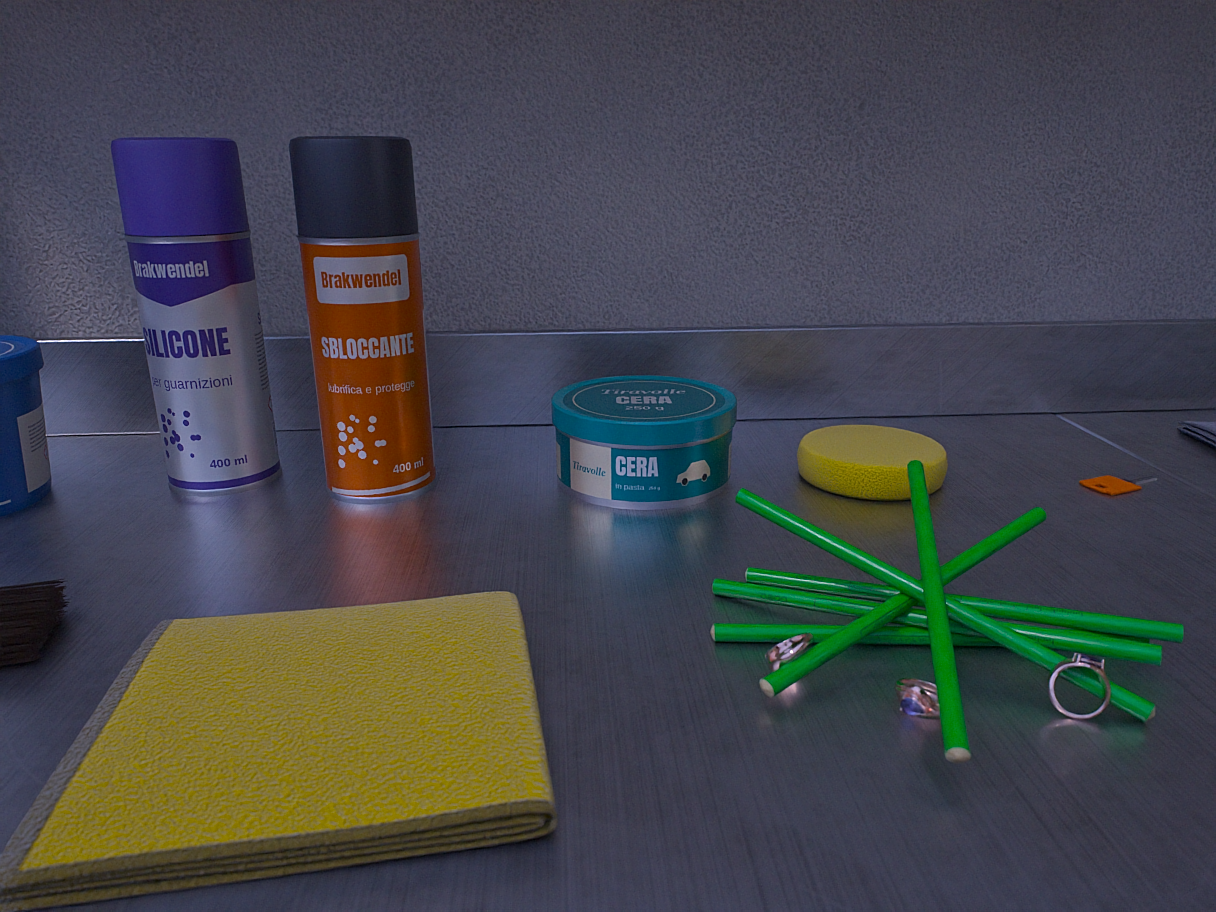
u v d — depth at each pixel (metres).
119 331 0.633
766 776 0.286
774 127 0.619
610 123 0.611
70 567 0.434
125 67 0.580
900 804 0.274
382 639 0.348
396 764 0.276
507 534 0.470
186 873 0.242
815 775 0.287
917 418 0.673
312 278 0.478
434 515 0.495
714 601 0.399
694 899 0.239
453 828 0.253
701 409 0.512
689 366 0.653
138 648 0.348
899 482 0.506
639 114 0.610
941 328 0.656
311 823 0.253
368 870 0.249
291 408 0.643
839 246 0.648
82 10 0.568
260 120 0.595
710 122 0.615
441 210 0.621
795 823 0.266
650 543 0.458
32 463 0.509
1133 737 0.305
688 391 0.551
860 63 0.609
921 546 0.364
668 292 0.650
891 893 0.241
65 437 0.636
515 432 0.643
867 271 0.655
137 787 0.267
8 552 0.451
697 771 0.289
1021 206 0.647
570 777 0.286
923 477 0.407
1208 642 0.363
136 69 0.581
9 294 0.620
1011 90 0.621
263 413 0.535
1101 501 0.511
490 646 0.339
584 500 0.515
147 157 0.464
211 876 0.245
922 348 0.660
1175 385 0.683
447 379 0.644
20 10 0.565
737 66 0.604
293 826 0.251
